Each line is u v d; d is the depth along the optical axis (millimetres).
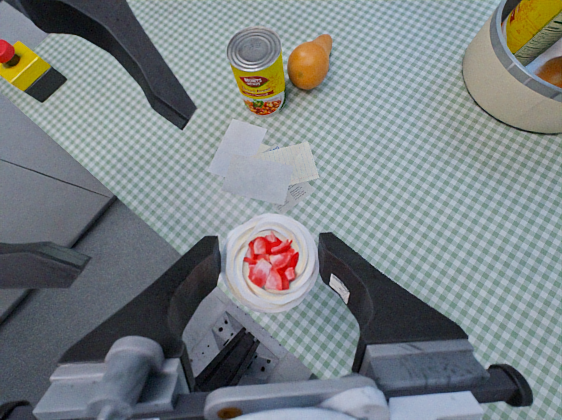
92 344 85
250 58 313
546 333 290
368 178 360
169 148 403
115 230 1253
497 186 340
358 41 426
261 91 342
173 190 383
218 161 388
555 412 270
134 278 1179
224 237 356
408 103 386
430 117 376
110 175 400
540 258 312
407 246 330
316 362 304
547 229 320
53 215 1002
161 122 418
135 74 125
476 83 356
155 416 73
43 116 445
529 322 295
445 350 86
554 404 272
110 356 73
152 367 77
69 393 74
